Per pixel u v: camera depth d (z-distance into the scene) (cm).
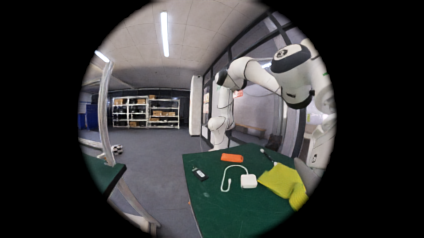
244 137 330.3
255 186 17.6
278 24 26.9
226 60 193.2
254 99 351.8
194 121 323.8
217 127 50.6
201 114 319.6
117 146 113.7
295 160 7.5
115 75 172.4
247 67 25.6
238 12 45.7
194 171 27.4
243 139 303.2
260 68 24.2
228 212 11.1
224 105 52.8
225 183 22.4
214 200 15.5
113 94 396.7
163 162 135.0
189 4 36.1
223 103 52.8
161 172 105.4
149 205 42.0
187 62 209.8
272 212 7.1
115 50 70.1
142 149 166.9
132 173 79.7
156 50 133.1
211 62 210.6
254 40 98.0
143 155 141.7
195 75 305.8
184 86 456.9
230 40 114.7
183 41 120.8
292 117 51.2
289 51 6.8
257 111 338.0
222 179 24.5
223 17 61.0
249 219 7.7
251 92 366.5
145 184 70.3
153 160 133.7
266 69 192.4
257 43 67.6
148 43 101.6
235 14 50.9
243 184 19.1
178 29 85.6
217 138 56.4
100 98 13.7
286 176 17.7
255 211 9.5
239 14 49.1
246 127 365.1
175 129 445.2
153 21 52.0
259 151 44.9
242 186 18.7
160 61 184.9
